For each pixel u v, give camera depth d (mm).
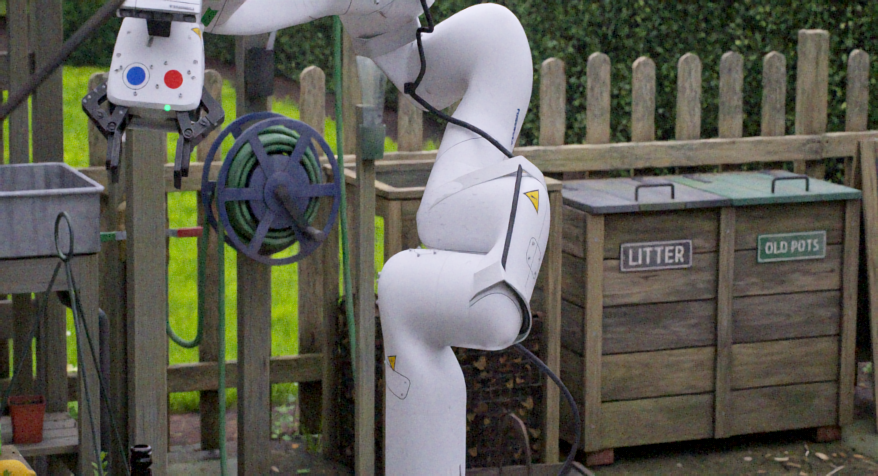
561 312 6394
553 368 6036
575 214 6277
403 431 2508
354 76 6436
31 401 5259
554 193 5968
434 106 2697
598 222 6211
